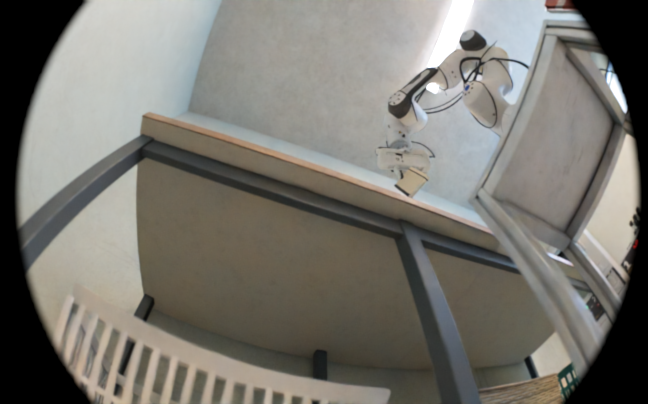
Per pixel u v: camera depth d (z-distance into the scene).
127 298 0.817
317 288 0.769
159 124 0.549
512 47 2.357
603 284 0.350
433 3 2.215
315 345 0.905
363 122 2.831
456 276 0.765
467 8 2.154
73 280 0.715
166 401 0.236
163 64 1.779
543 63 0.334
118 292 0.813
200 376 0.714
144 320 0.730
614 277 1.207
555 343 1.415
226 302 0.802
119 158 0.437
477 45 0.797
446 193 3.211
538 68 0.348
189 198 0.636
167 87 2.029
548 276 0.262
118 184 1.317
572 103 0.381
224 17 2.274
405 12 2.286
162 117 0.562
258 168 0.606
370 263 0.729
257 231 0.680
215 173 0.544
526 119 0.376
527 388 0.410
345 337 0.883
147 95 1.745
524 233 0.336
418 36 2.402
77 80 0.878
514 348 1.054
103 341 0.246
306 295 0.782
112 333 0.662
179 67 2.085
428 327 0.406
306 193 0.612
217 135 0.581
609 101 0.330
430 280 0.484
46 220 0.235
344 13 2.310
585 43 0.240
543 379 0.438
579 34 0.233
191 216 0.660
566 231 0.522
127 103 1.503
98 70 1.027
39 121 0.682
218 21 2.289
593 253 1.535
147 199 0.636
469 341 0.954
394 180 3.114
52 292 0.602
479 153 2.975
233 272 0.742
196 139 0.570
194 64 2.374
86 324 0.309
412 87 0.952
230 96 2.673
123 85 1.361
